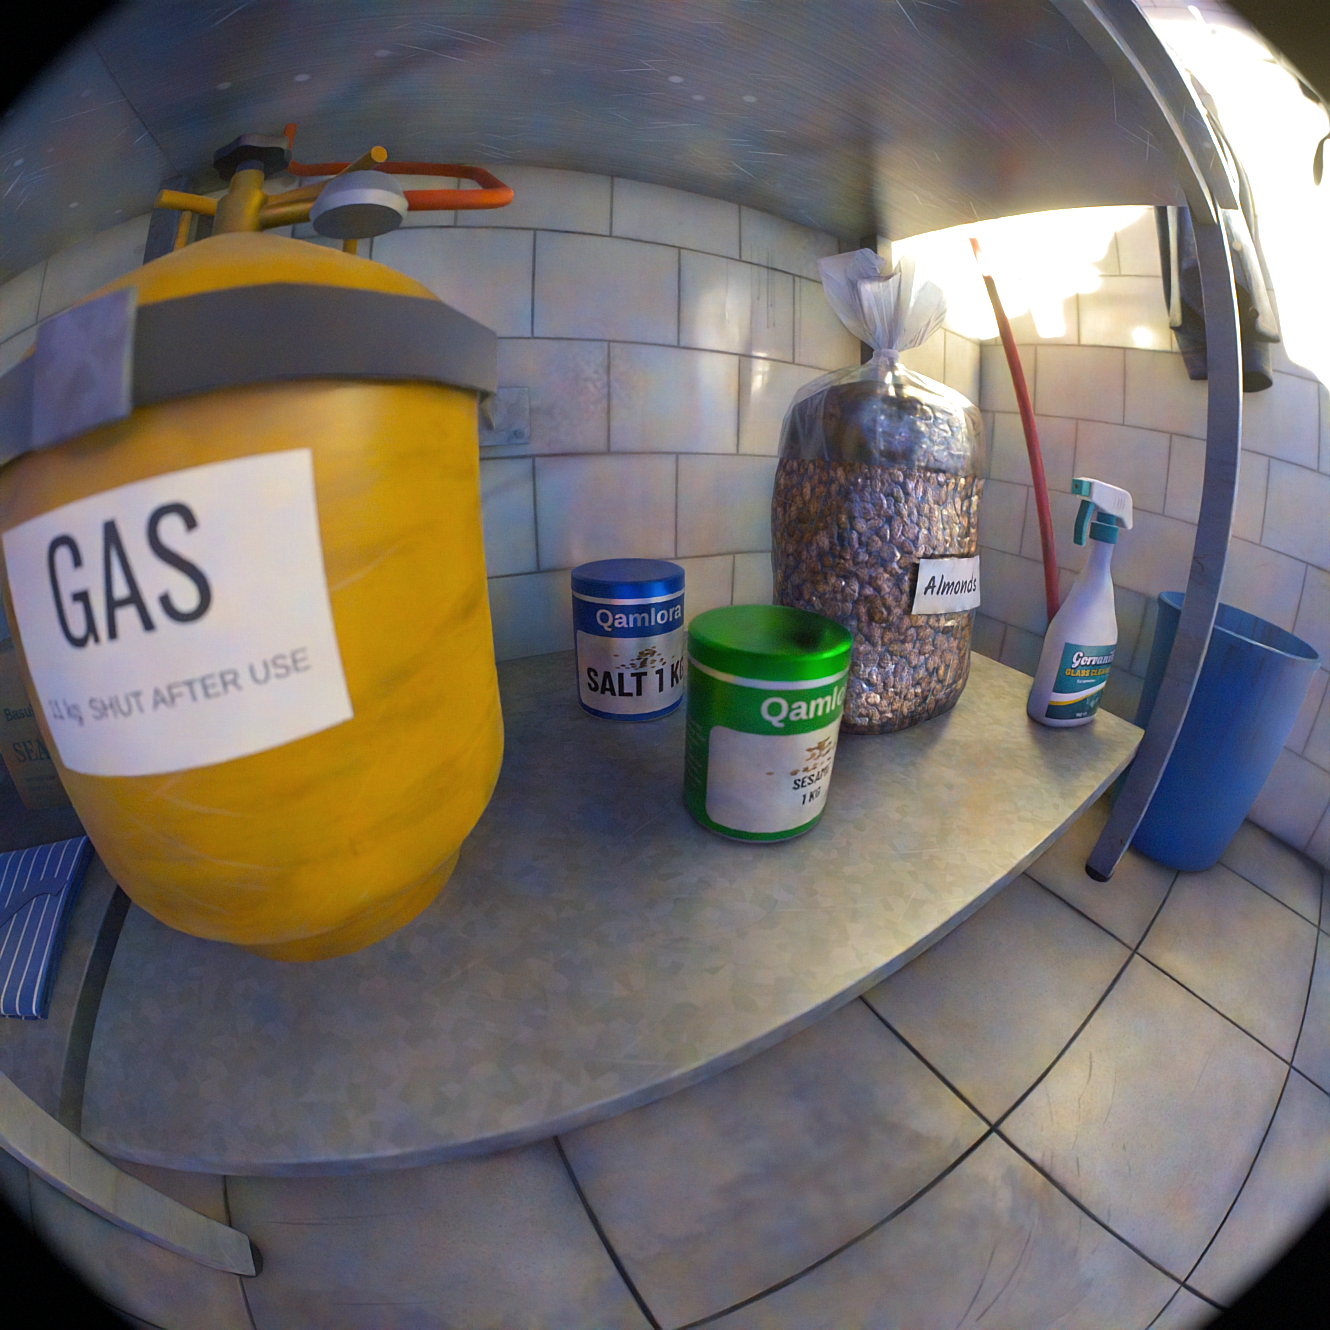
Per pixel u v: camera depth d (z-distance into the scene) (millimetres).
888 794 397
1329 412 276
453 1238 191
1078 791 376
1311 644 398
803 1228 213
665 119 371
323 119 254
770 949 264
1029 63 159
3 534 81
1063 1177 189
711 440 712
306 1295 97
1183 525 605
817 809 357
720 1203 239
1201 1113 168
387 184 181
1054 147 265
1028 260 712
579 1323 140
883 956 253
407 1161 143
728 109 347
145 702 122
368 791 192
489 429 568
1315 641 390
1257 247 269
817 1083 333
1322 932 247
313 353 126
